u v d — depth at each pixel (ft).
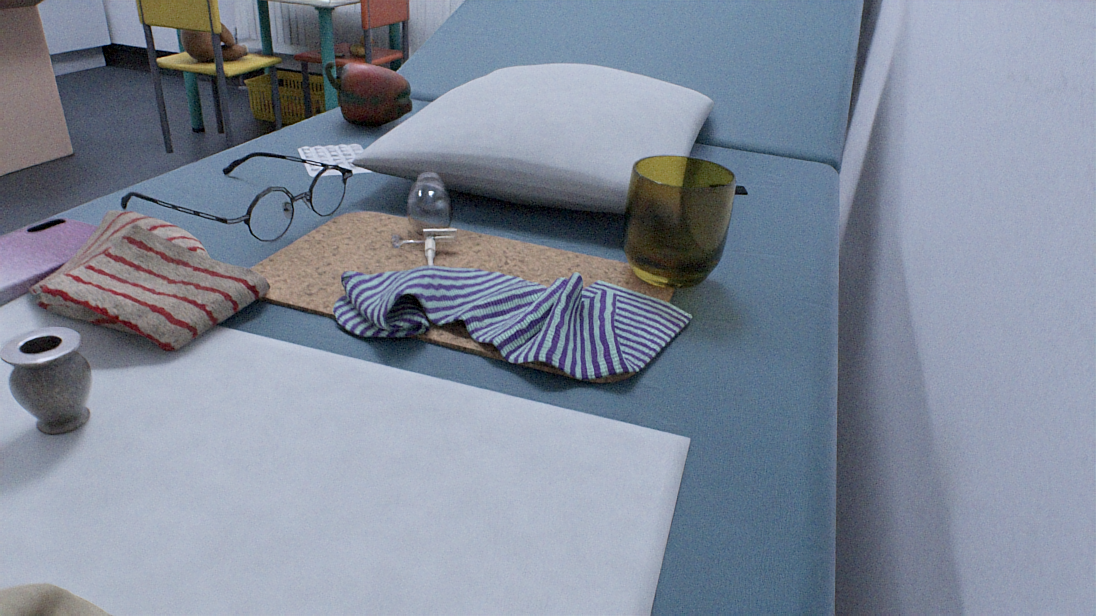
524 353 1.519
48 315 1.596
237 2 9.849
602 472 1.271
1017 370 1.361
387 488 1.205
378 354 1.551
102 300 1.449
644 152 2.213
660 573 1.092
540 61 3.645
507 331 1.561
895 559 1.908
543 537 1.134
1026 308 1.385
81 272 1.508
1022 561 1.158
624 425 1.389
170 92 10.152
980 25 2.314
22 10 6.948
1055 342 1.220
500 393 1.453
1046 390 1.213
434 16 9.052
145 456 1.234
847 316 3.979
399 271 1.790
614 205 2.111
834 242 2.289
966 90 2.309
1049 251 1.335
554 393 1.470
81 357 1.266
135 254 1.603
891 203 3.324
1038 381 1.254
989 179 1.829
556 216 2.280
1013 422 1.324
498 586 1.049
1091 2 1.399
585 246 2.098
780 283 1.969
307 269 1.844
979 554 1.343
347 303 1.688
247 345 1.544
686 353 1.632
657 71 3.530
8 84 6.980
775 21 3.836
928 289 2.222
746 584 1.084
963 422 1.607
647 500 1.218
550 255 2.006
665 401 1.470
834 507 1.292
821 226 2.350
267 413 1.353
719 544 1.149
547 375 1.523
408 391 1.439
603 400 1.460
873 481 2.388
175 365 1.465
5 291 1.619
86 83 10.296
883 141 4.116
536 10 4.041
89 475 1.187
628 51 3.678
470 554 1.096
